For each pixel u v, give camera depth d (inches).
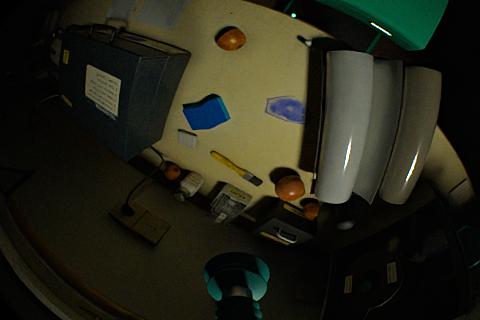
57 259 5.81
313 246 25.59
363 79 8.37
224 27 11.20
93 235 13.47
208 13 10.52
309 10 23.76
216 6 9.98
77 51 8.80
